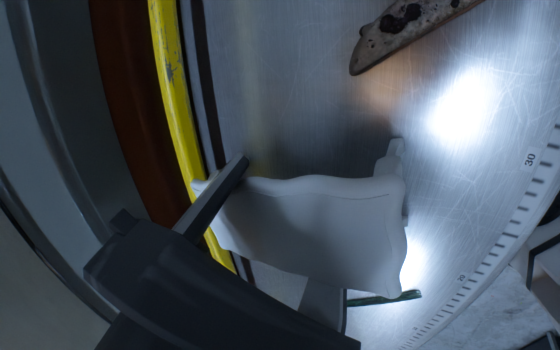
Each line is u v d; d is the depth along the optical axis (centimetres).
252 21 12.5
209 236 20.3
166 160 19.5
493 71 6.0
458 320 98.0
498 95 6.3
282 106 14.4
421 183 10.7
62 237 100.5
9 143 66.0
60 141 22.2
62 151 22.6
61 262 12.4
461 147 8.5
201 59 17.1
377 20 7.4
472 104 7.3
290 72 12.8
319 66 11.5
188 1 14.8
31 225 10.1
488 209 8.4
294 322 5.5
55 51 9.4
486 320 83.3
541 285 16.2
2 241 7.7
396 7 6.6
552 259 13.4
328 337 5.9
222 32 14.4
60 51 9.5
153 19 10.9
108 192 15.6
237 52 14.5
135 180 16.6
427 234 11.6
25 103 69.7
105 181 15.1
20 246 8.9
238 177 9.3
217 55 15.8
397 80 9.3
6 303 7.2
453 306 11.8
